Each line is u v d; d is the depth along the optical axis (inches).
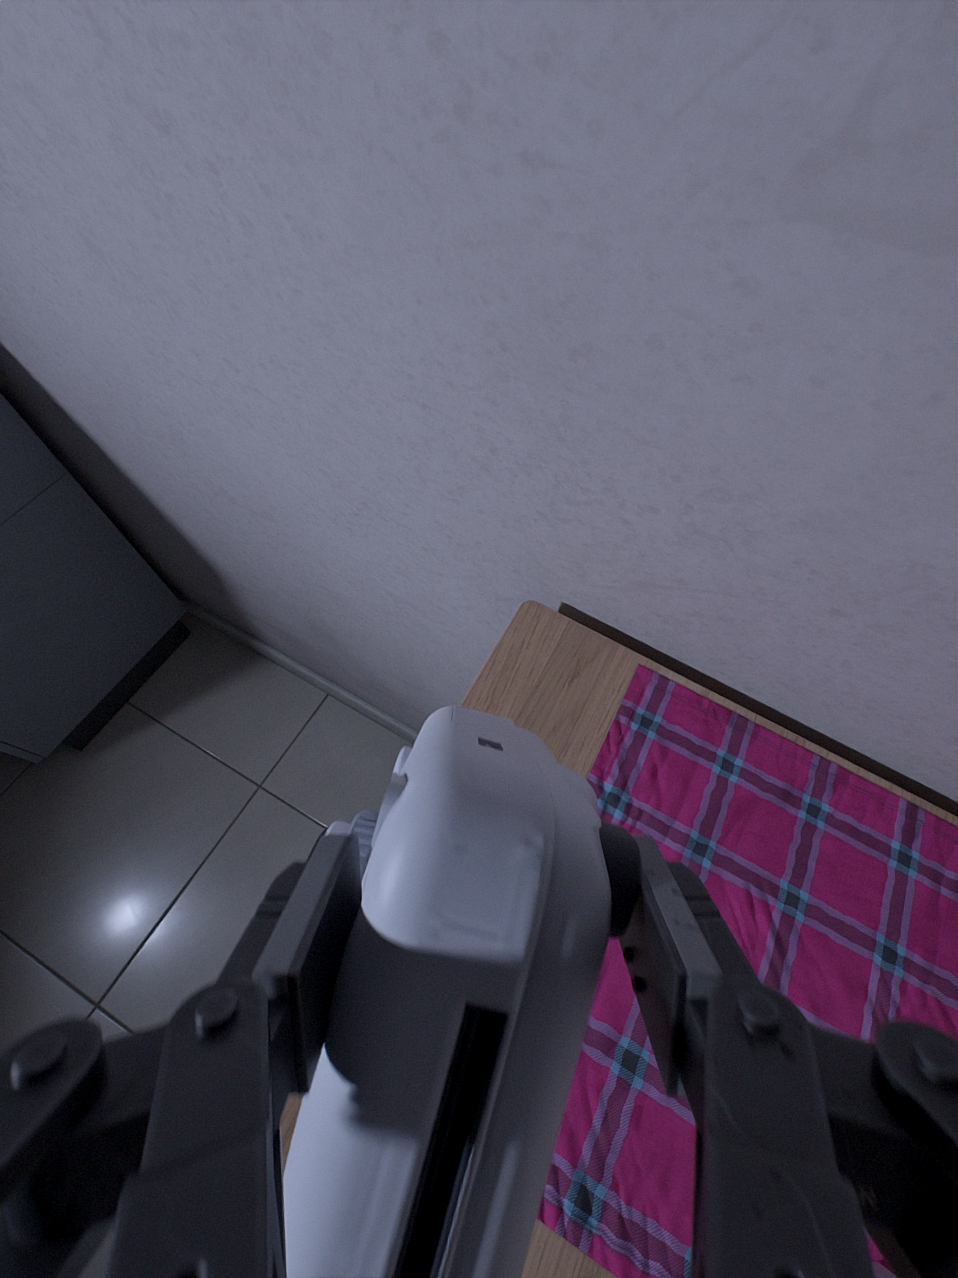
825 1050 2.77
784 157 7.58
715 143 7.82
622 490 13.84
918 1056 2.49
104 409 26.17
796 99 7.10
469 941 3.38
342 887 4.00
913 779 17.23
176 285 16.27
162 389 21.74
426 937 3.37
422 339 13.25
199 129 11.79
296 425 18.96
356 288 13.03
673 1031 3.12
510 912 3.42
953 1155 2.20
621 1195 11.79
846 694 15.66
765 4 6.61
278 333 15.68
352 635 34.62
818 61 6.75
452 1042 3.35
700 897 3.86
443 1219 3.44
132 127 12.62
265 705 50.14
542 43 7.91
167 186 13.47
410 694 38.67
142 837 44.36
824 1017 13.58
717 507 12.79
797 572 13.11
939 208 7.22
